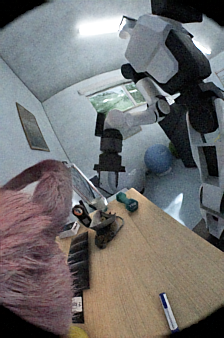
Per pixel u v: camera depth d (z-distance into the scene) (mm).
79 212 533
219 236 305
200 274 80
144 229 309
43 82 1445
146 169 2635
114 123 351
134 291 118
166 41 125
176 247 181
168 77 229
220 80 2296
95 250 312
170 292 81
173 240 206
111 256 259
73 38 772
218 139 1695
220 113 176
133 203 434
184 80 205
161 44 139
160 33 105
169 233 236
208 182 304
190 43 107
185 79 199
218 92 196
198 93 194
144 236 280
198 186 1147
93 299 116
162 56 176
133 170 1731
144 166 2619
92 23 561
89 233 436
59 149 1936
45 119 1862
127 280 156
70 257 281
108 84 2301
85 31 683
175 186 1516
